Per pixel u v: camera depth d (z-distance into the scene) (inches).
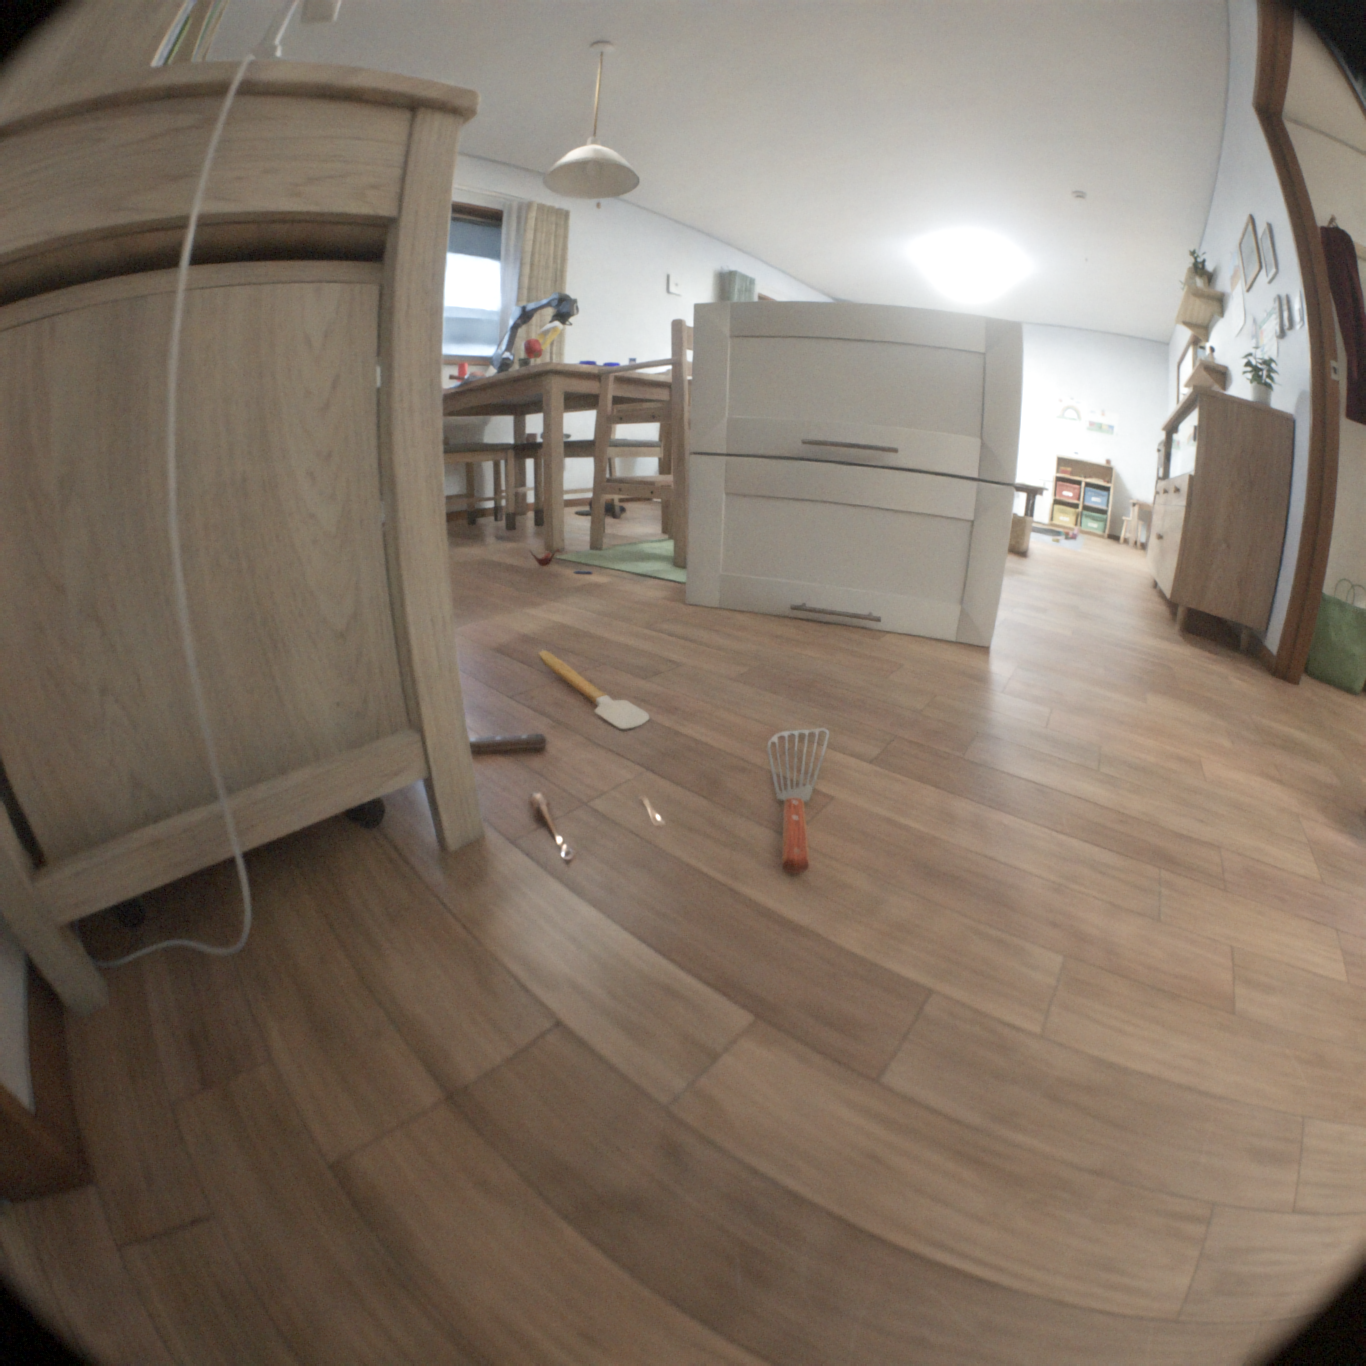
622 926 18.44
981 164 80.72
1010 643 49.33
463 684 37.34
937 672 41.55
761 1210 9.13
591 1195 9.47
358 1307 5.19
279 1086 10.45
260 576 15.50
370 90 9.08
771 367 46.09
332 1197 7.87
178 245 9.06
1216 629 63.02
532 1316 6.15
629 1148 10.82
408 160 11.68
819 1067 13.10
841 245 153.19
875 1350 5.05
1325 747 27.11
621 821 24.14
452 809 20.96
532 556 81.18
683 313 159.03
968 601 46.88
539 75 62.53
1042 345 193.16
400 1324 5.12
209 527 13.64
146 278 8.81
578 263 125.68
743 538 52.86
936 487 44.57
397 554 16.92
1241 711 34.66
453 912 18.37
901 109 67.51
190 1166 6.83
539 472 109.13
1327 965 10.19
